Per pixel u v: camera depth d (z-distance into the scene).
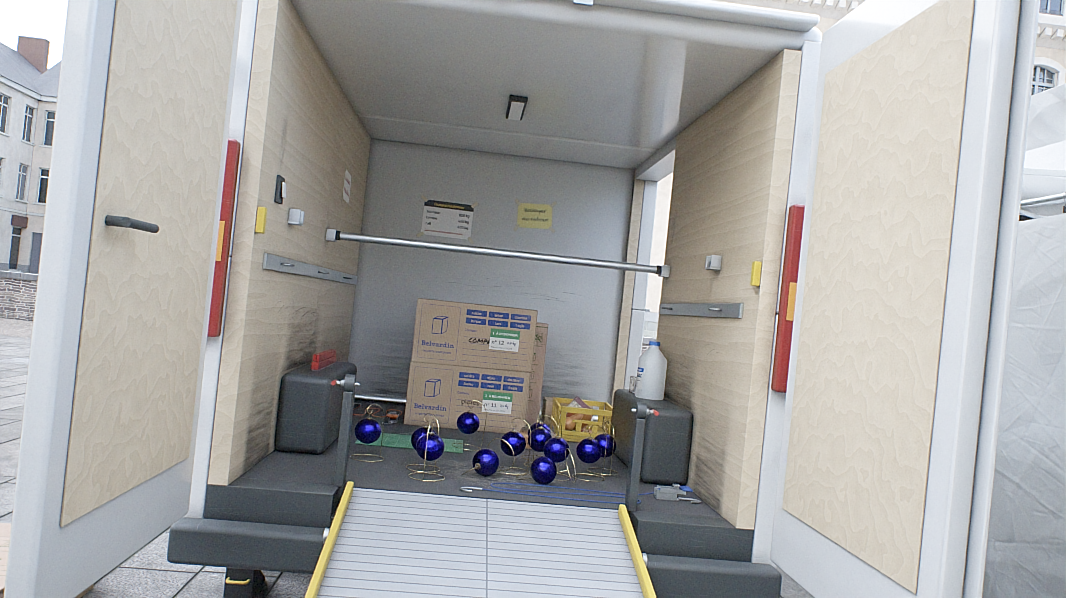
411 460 3.090
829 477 2.082
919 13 1.874
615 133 3.963
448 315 3.977
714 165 3.197
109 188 1.581
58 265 1.456
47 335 1.455
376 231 4.736
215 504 2.425
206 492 2.430
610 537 2.458
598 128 3.895
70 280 1.476
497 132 4.226
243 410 2.523
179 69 1.873
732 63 2.751
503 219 4.793
